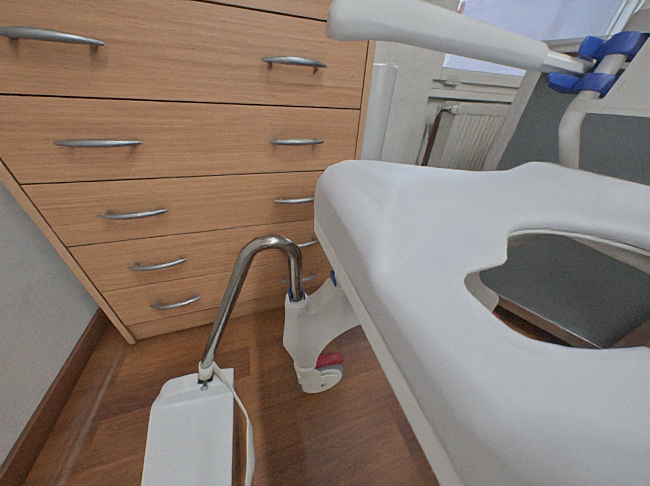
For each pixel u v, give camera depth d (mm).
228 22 395
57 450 501
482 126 1228
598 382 105
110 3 343
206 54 408
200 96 437
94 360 666
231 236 620
